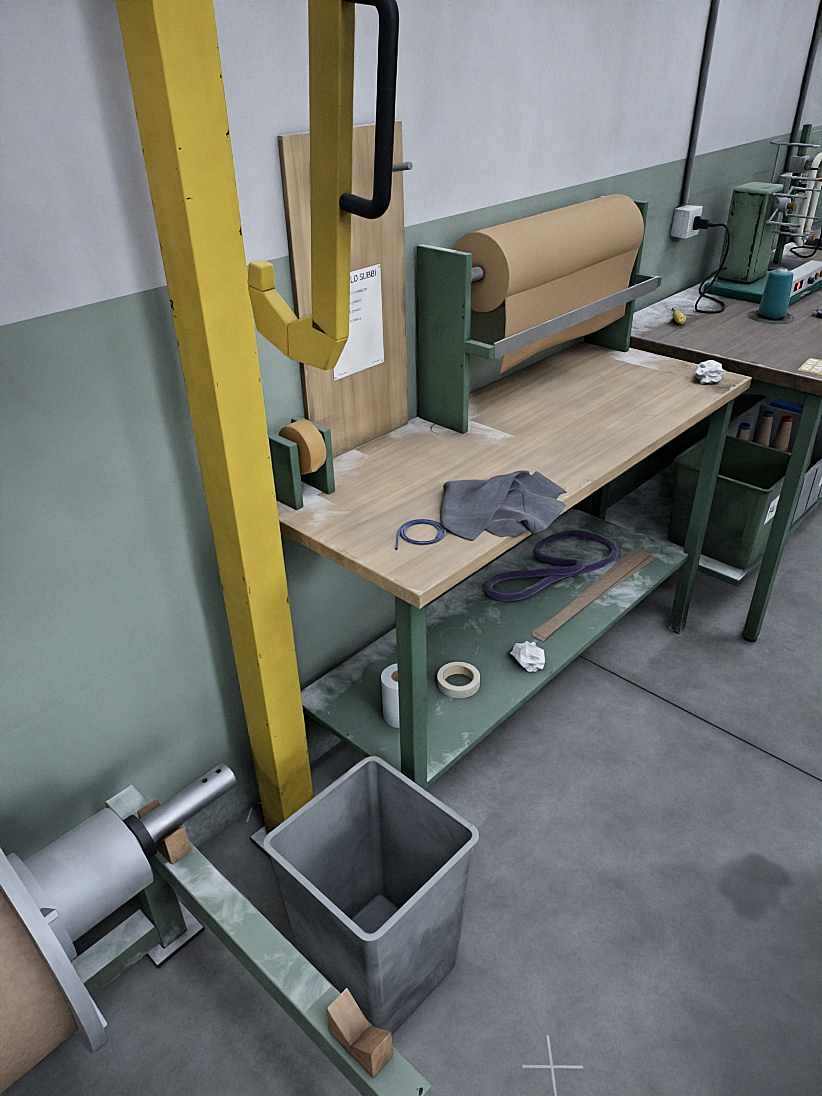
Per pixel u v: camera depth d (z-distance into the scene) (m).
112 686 1.572
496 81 1.731
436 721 1.869
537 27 1.762
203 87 1.066
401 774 1.586
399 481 1.676
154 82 1.044
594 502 2.741
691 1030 1.573
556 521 2.604
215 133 1.102
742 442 2.623
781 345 2.262
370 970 1.377
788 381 2.095
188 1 1.012
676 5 2.111
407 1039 1.570
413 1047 1.557
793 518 2.700
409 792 1.573
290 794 1.808
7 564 1.319
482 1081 1.505
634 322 2.458
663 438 1.842
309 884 1.387
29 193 1.138
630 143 2.190
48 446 1.296
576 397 2.030
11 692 1.413
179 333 1.261
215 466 1.360
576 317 1.907
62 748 1.539
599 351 2.308
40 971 1.098
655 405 1.979
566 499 1.602
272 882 1.863
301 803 1.854
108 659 1.541
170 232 1.162
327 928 1.428
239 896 1.348
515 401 2.017
